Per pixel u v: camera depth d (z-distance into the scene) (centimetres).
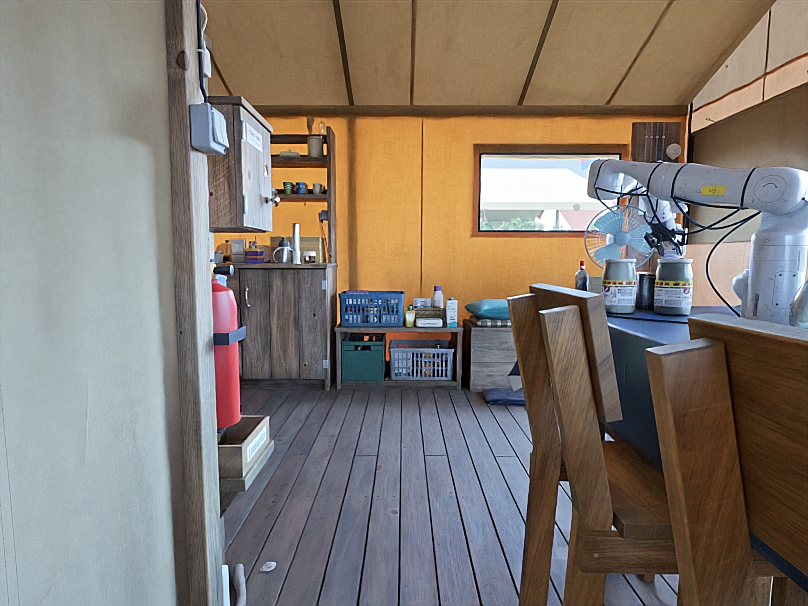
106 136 62.1
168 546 77.7
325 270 310.1
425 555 142.8
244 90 335.4
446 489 183.7
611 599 124.5
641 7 269.0
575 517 85.3
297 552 144.0
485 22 280.0
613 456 108.6
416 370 340.7
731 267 302.0
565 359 81.2
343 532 154.6
